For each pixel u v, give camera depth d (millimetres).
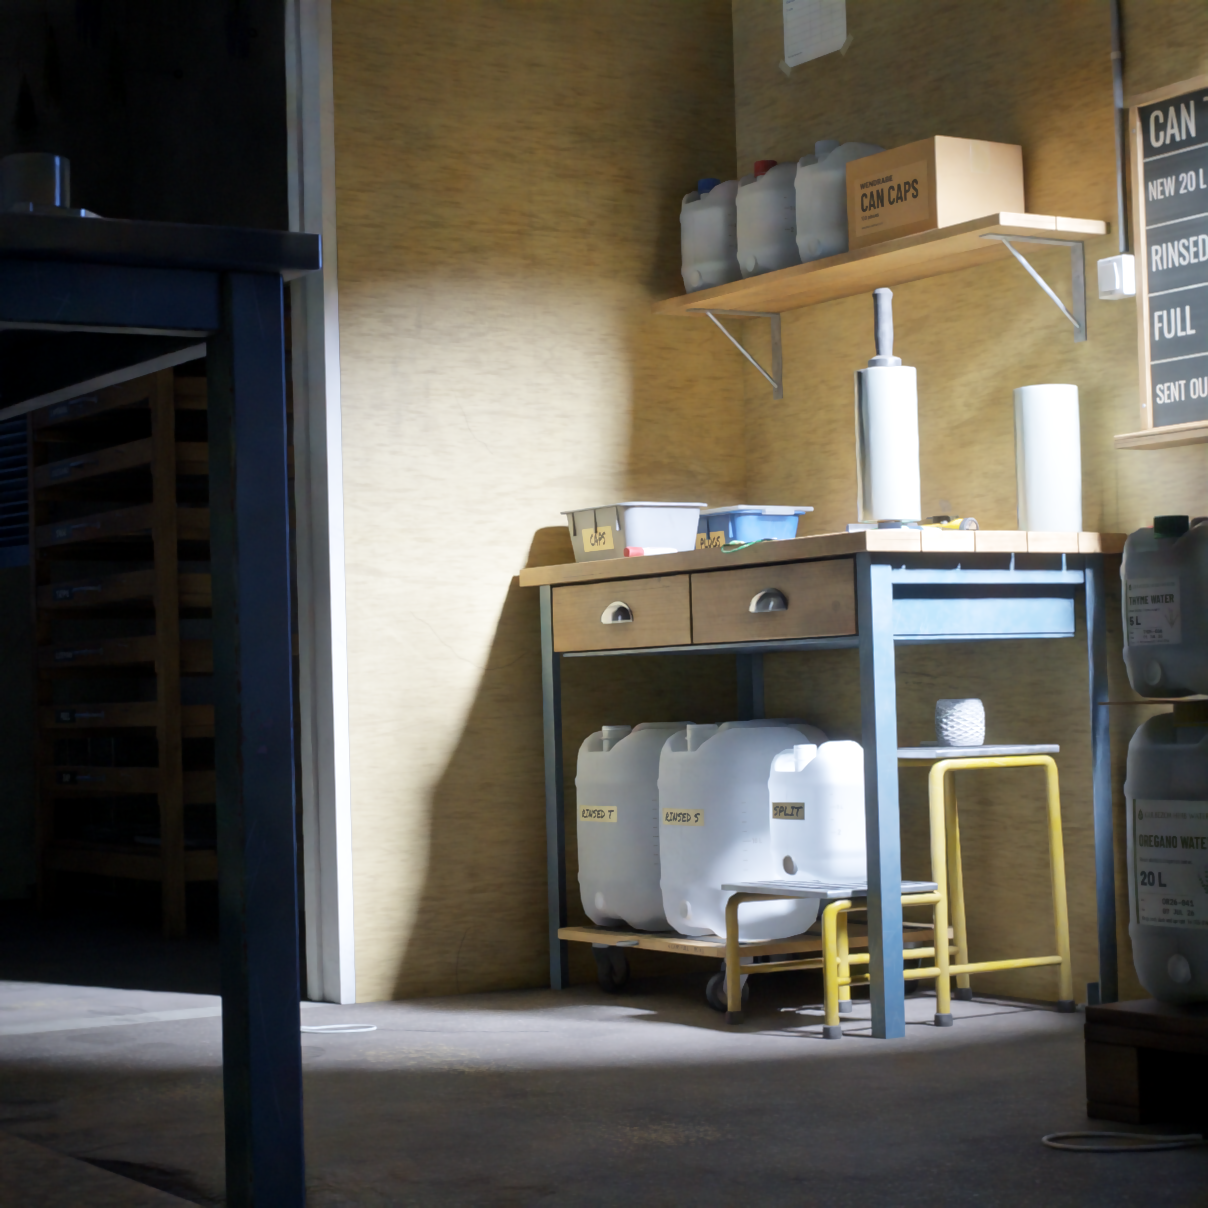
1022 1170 3099
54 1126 3636
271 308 1709
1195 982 3345
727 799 4717
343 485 5100
